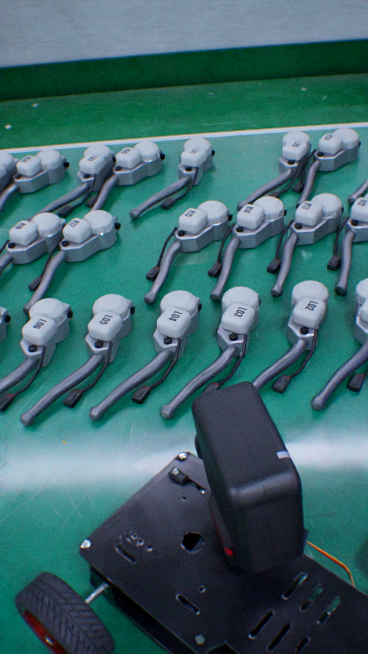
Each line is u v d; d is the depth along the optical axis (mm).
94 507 535
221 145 927
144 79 2940
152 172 880
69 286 733
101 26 2804
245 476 353
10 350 669
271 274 724
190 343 659
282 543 382
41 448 580
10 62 2891
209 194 842
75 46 2854
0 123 2829
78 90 2965
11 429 597
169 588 421
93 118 2795
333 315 673
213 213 755
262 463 358
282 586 416
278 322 671
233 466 359
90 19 2785
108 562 436
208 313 687
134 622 446
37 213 819
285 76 2941
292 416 586
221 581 422
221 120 2704
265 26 2816
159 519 456
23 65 2896
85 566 499
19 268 762
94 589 485
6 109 2921
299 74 2936
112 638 421
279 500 354
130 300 681
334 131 935
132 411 603
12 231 755
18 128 2783
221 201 829
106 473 557
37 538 518
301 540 388
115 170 860
